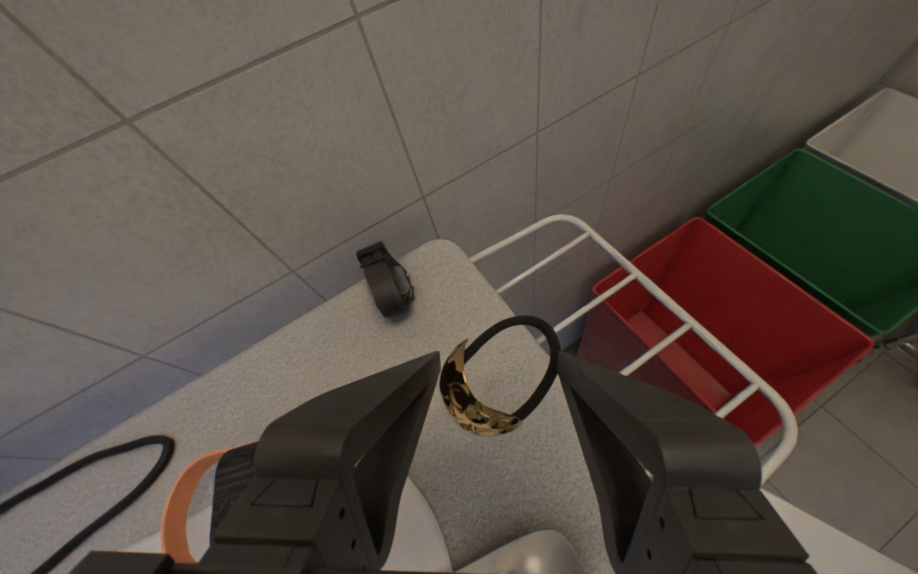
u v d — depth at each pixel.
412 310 0.311
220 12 0.179
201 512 0.253
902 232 0.792
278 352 0.309
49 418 0.294
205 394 0.299
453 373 0.123
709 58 0.442
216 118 0.210
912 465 0.920
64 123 0.177
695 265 0.904
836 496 0.911
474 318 0.299
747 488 0.066
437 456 0.251
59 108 0.172
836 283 0.966
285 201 0.271
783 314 0.764
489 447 0.249
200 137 0.212
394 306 0.276
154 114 0.193
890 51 0.816
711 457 0.066
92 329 0.260
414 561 0.222
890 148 0.986
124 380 0.307
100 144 0.190
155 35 0.173
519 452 0.245
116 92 0.179
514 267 0.559
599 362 1.000
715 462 0.066
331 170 0.273
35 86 0.163
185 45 0.181
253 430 0.278
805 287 0.723
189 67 0.187
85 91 0.173
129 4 0.161
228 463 0.226
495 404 0.263
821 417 0.999
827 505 0.905
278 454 0.070
